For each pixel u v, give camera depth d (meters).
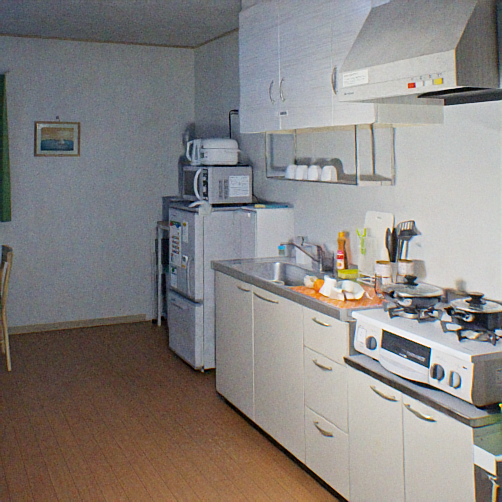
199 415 3.291
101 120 5.173
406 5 2.295
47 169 4.983
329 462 2.444
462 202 2.521
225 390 3.322
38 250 4.910
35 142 4.943
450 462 1.878
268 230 3.685
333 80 2.716
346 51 2.677
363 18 2.576
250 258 3.563
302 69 2.998
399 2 2.354
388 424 2.136
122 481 2.623
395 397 2.107
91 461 2.795
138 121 5.290
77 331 4.867
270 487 2.576
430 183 2.687
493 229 2.377
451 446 1.876
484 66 1.926
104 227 5.115
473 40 1.917
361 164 3.127
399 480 2.079
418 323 2.184
